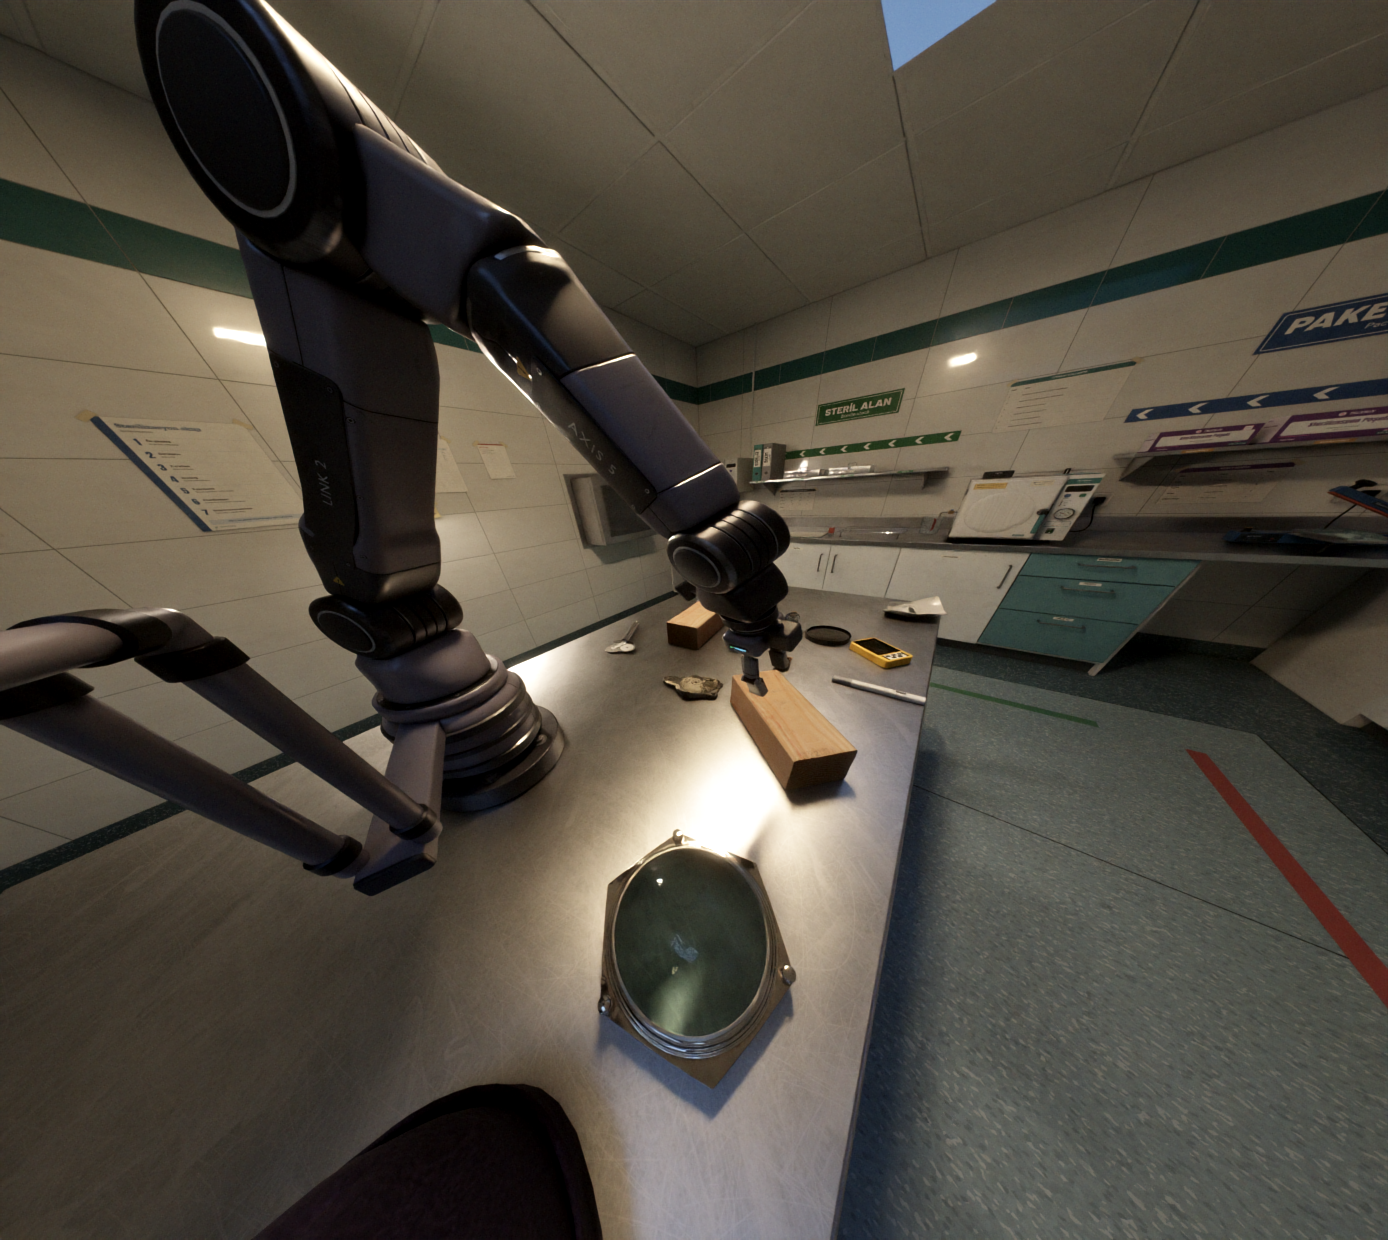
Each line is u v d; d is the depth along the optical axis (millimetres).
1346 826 975
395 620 307
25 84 742
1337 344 1234
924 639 776
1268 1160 526
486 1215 142
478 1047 239
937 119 1020
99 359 895
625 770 468
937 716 1523
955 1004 700
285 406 191
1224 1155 532
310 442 202
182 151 126
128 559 1020
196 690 132
